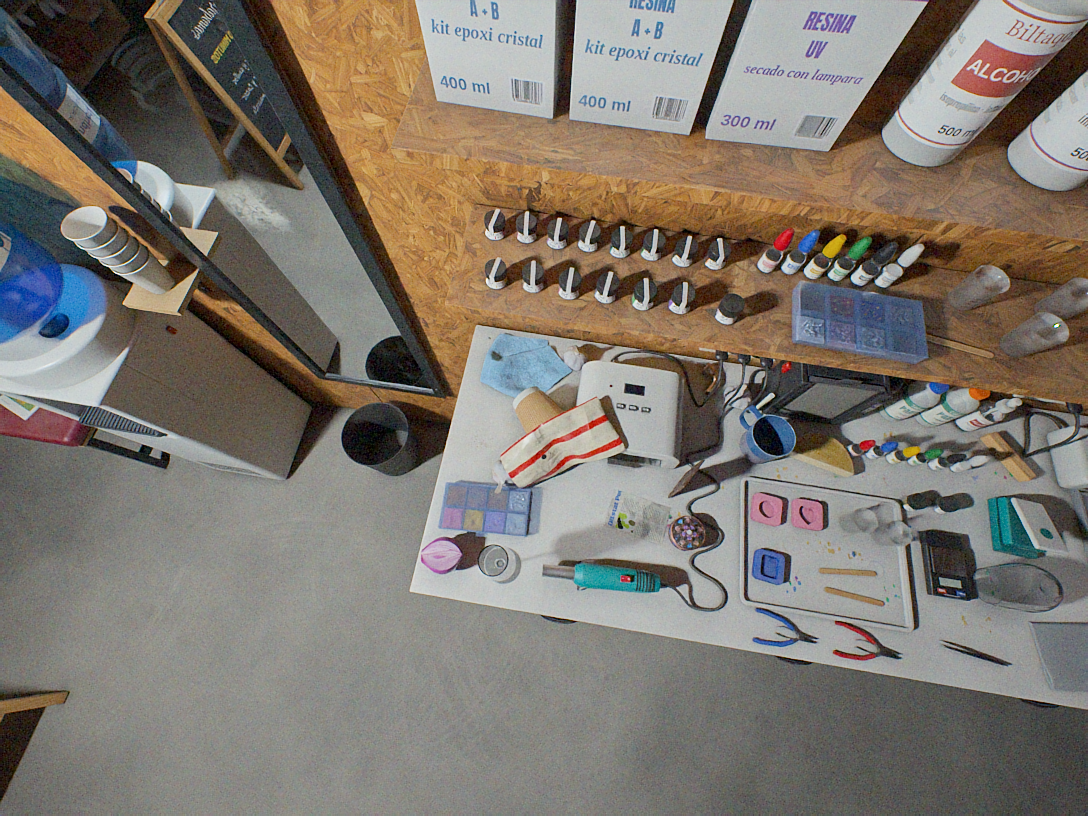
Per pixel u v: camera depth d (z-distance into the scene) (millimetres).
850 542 968
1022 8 333
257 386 1613
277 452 1785
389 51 564
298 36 564
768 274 728
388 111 640
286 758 1557
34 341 1079
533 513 981
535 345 1123
